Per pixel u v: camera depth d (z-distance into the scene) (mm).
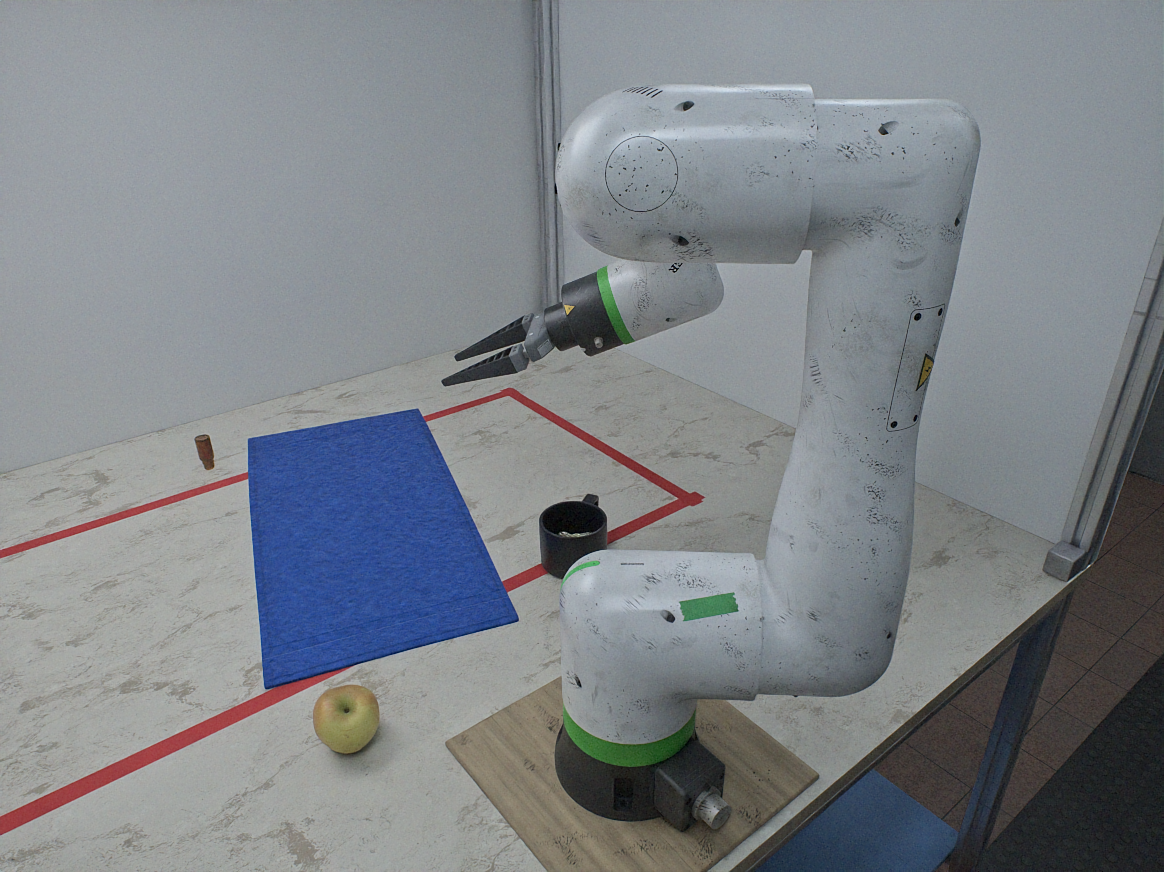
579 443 1513
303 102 1517
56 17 1251
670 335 1758
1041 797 1850
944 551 1210
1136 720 2044
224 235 1516
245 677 995
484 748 887
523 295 1991
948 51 1132
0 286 1332
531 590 1138
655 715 757
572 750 820
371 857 785
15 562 1204
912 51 1170
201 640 1054
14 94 1254
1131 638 2320
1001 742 1358
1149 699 2104
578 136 560
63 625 1081
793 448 697
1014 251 1143
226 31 1398
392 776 867
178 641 1052
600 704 756
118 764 883
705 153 541
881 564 676
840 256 589
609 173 548
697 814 772
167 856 787
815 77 1303
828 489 662
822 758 883
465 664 1012
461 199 1792
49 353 1410
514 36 1729
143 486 1390
